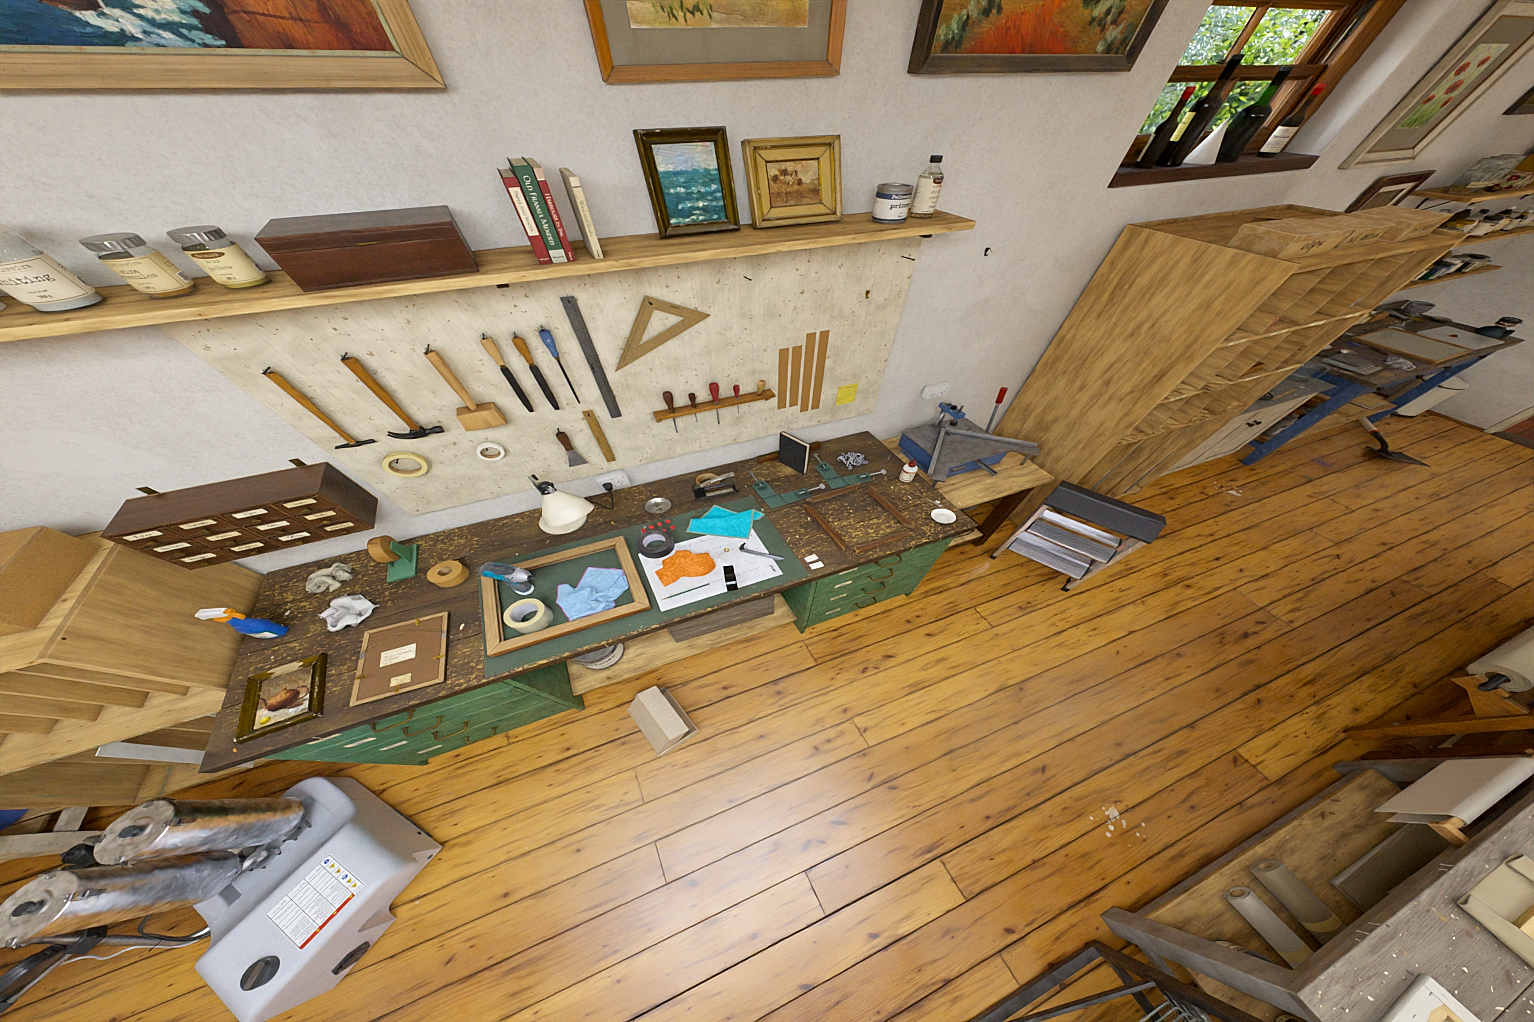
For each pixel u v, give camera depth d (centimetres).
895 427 229.9
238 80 71.7
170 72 69.2
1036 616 236.2
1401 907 102.3
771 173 110.9
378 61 75.5
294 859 149.8
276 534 131.4
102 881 114.9
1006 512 236.2
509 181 83.5
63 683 125.1
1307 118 174.5
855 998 139.9
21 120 70.1
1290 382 268.8
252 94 75.8
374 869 138.4
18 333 75.0
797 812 174.6
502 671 132.5
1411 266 170.6
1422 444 341.4
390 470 138.2
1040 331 206.9
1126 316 180.8
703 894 157.5
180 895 129.3
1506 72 170.4
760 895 157.3
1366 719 198.9
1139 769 185.0
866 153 117.6
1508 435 349.0
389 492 148.2
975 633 229.2
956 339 190.7
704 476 192.2
